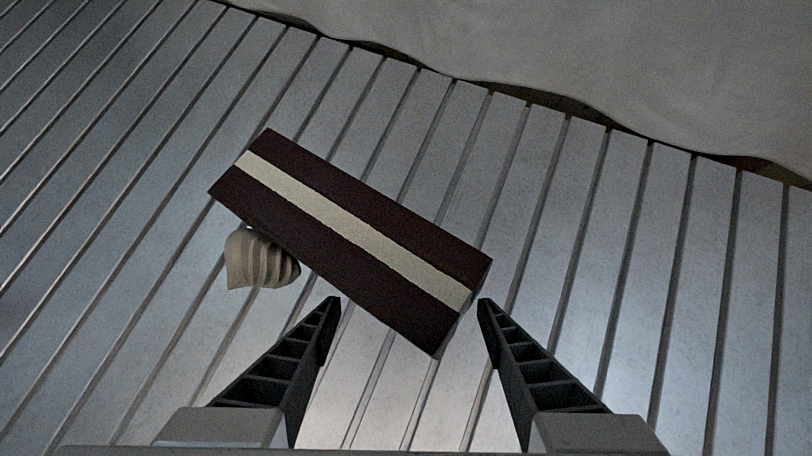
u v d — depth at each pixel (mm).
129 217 466
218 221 462
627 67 434
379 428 378
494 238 447
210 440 74
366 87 537
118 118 521
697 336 403
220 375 398
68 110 527
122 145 505
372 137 501
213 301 427
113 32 579
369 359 401
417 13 471
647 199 461
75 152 502
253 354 405
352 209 140
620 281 438
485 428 376
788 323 406
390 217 136
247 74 544
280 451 63
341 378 395
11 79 552
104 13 594
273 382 95
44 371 405
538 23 425
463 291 122
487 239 447
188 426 77
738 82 378
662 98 436
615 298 431
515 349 112
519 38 450
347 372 397
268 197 147
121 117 521
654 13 371
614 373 391
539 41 448
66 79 547
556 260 436
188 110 531
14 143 509
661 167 477
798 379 386
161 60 557
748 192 462
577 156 485
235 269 151
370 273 128
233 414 81
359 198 141
